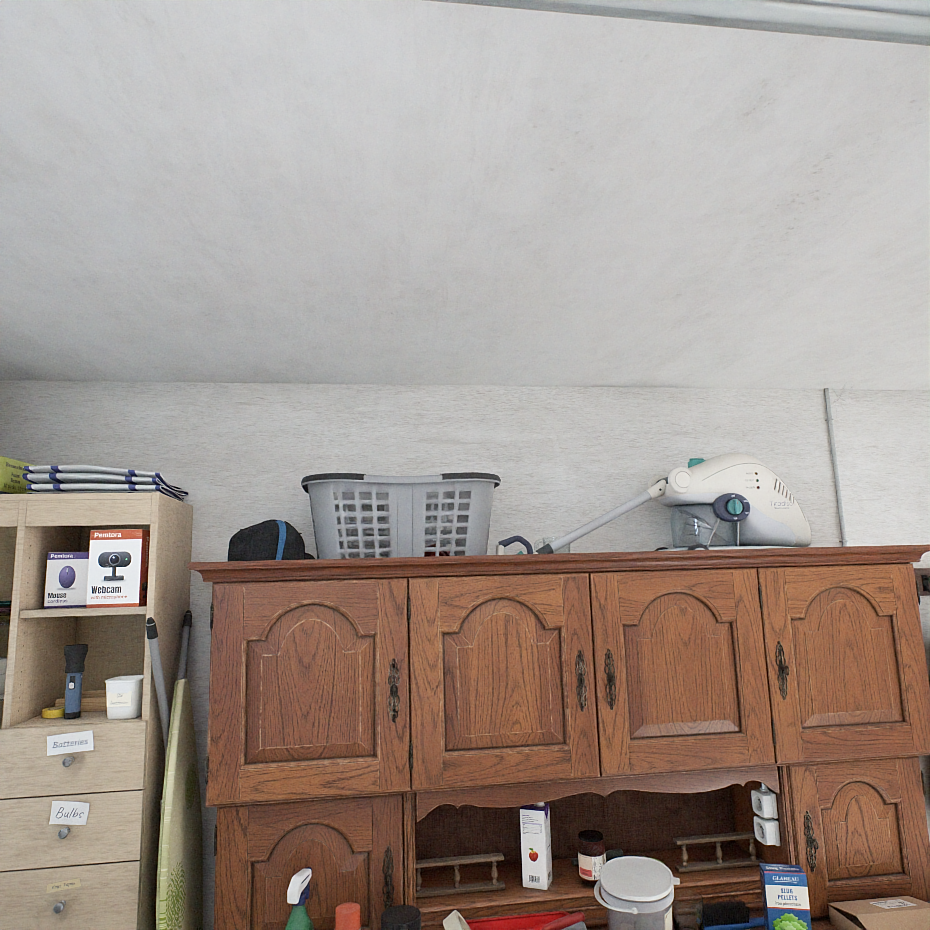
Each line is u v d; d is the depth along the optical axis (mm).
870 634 1964
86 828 1619
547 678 1817
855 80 910
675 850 2138
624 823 2141
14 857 1589
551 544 2068
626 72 884
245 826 1712
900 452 2513
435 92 911
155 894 1737
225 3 761
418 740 1744
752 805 2005
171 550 1895
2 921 1565
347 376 2184
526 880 1914
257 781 1677
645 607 1889
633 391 2406
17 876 1584
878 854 1924
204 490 2150
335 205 1180
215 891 1680
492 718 1781
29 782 1618
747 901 1944
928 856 1941
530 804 1983
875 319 1806
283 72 867
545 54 849
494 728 1777
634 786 1861
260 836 1713
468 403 2315
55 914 1582
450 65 863
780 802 1919
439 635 1797
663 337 1900
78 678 1749
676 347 1989
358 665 1756
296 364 2048
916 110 974
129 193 1126
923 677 1963
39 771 1625
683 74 890
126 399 2162
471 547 1909
